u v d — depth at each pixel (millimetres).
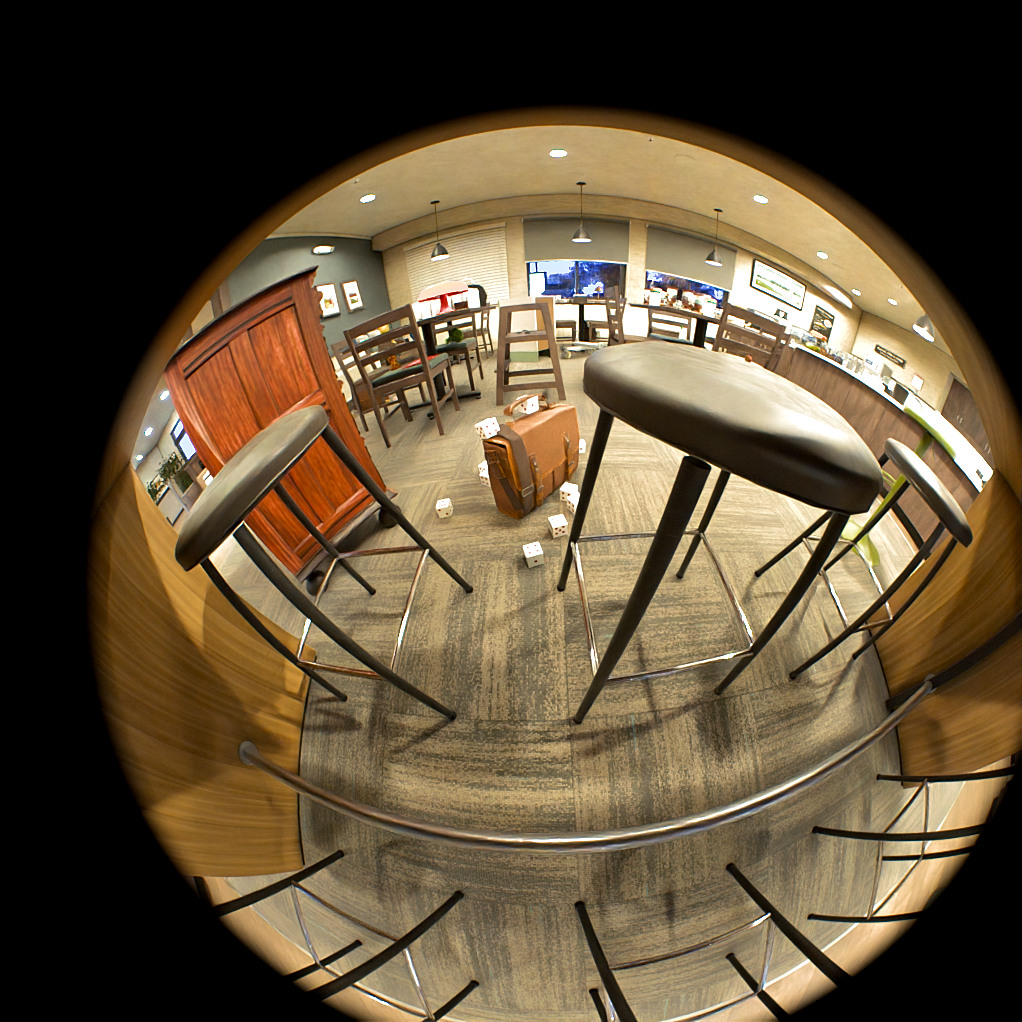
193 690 181
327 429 281
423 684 664
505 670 693
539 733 605
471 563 888
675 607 790
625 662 702
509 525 981
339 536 781
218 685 266
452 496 1092
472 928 285
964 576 222
